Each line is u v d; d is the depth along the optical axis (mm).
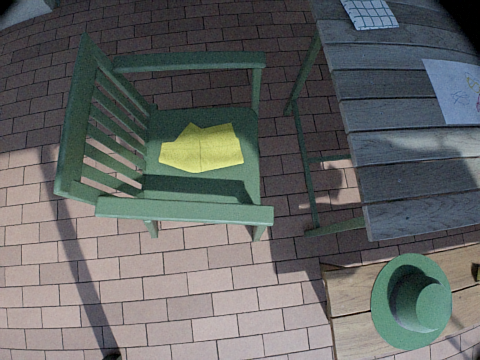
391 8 679
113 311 1210
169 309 1216
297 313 1218
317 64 1478
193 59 726
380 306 793
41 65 1471
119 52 1484
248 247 1275
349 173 1352
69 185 543
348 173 1352
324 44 655
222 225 1294
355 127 599
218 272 1251
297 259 1266
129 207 637
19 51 1498
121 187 754
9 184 1324
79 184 576
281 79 1454
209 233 1286
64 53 1487
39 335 1179
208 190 895
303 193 1329
